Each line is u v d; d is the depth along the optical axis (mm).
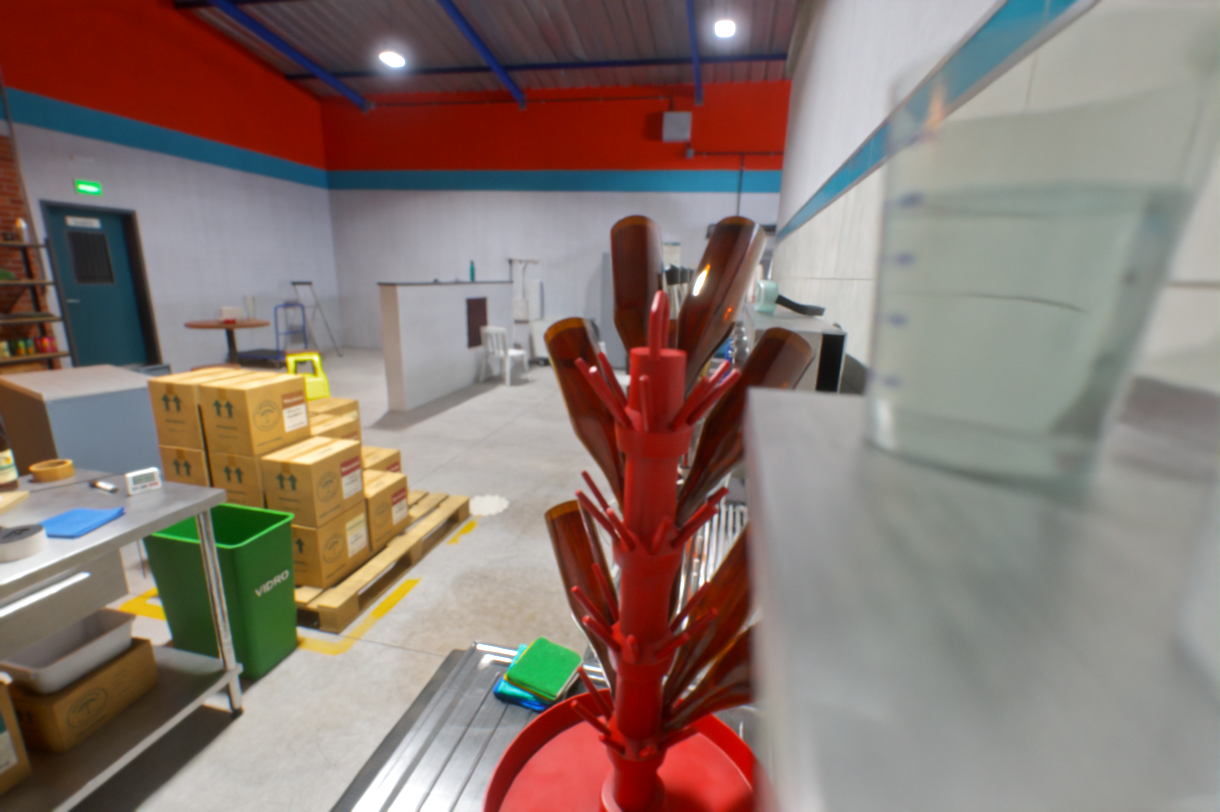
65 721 1474
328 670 2081
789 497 184
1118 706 97
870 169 987
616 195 8421
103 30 6011
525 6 6333
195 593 1944
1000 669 105
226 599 1917
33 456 2822
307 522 2294
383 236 9448
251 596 1928
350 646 2216
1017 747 87
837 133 1396
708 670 1106
